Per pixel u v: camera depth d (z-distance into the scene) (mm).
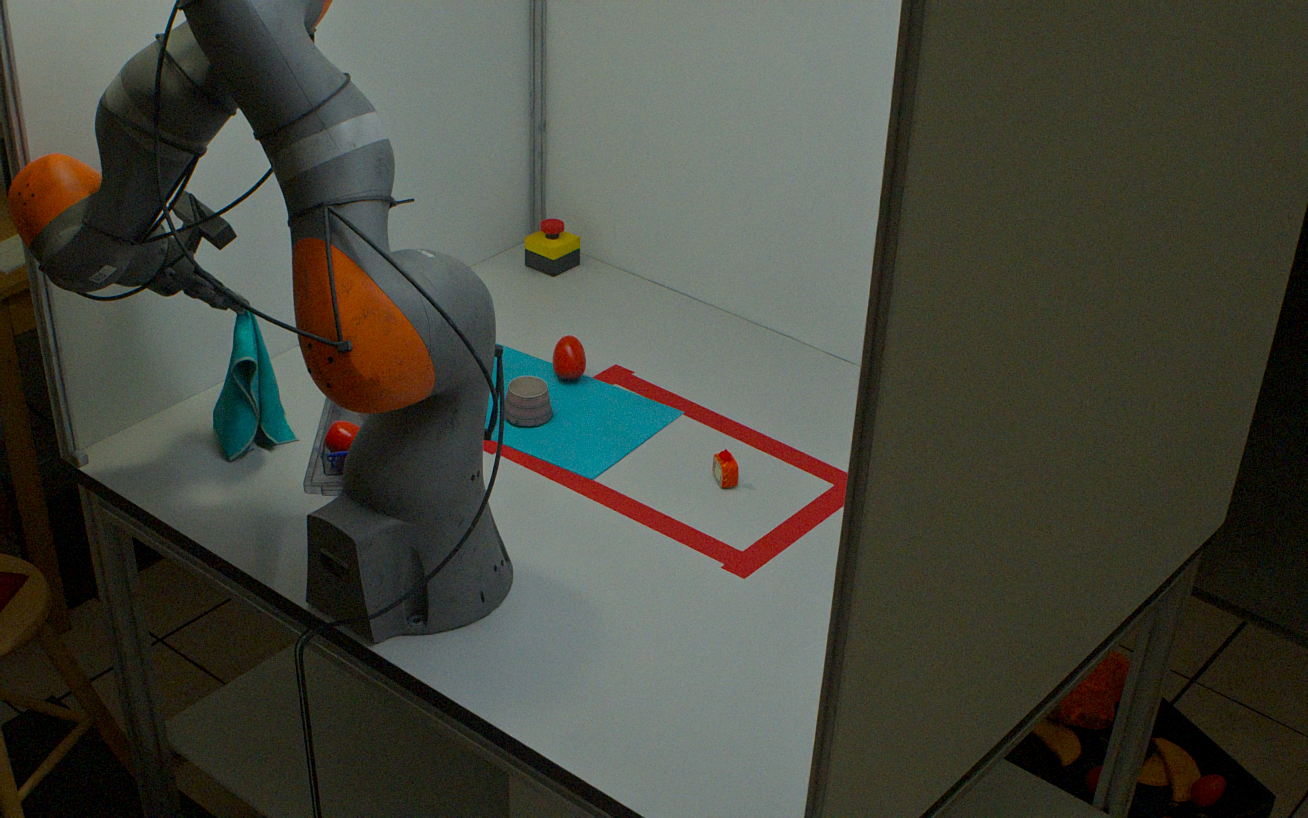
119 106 1920
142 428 2481
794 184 2582
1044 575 1864
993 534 1694
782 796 1910
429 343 1906
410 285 1895
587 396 2570
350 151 1865
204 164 2373
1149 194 1634
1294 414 4169
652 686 2052
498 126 2804
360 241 1871
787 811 1892
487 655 2090
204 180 2386
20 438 3065
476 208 2855
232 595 2284
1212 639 3439
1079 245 1554
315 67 1833
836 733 1610
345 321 1870
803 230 2614
